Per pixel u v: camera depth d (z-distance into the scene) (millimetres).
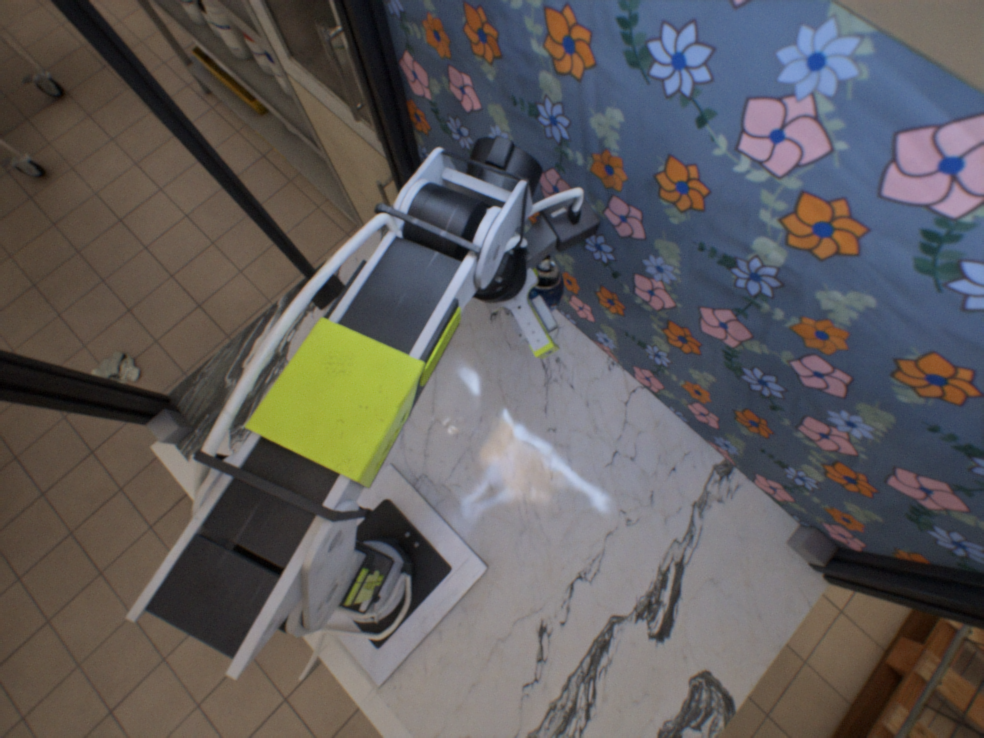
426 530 649
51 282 1785
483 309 754
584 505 672
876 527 518
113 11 2148
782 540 656
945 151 225
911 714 1227
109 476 1587
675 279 459
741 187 325
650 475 682
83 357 1703
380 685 599
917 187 245
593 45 330
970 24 98
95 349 1710
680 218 392
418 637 614
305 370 246
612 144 388
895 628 1436
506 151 335
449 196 291
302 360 248
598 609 635
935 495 409
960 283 264
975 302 266
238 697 1408
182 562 209
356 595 341
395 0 465
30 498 1571
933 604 481
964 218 240
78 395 548
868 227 280
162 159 1928
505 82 432
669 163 357
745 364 476
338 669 623
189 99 2008
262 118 1806
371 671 604
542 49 368
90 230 1843
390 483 666
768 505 669
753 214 334
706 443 693
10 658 1444
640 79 322
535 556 654
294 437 232
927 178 239
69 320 1742
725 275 402
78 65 2066
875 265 294
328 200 1867
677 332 529
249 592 206
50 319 1744
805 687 1397
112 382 614
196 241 1824
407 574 540
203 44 1417
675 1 267
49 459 1606
